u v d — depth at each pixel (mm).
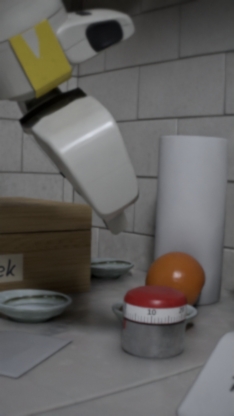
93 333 579
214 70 840
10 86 405
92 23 410
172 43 910
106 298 747
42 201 819
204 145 701
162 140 731
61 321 621
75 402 397
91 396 408
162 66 930
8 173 1041
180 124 902
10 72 397
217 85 837
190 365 484
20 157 1054
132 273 943
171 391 421
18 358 479
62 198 1126
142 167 977
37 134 412
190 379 448
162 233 732
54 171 1107
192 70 877
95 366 476
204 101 859
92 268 861
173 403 397
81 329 592
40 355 492
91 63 1087
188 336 577
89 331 586
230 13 807
